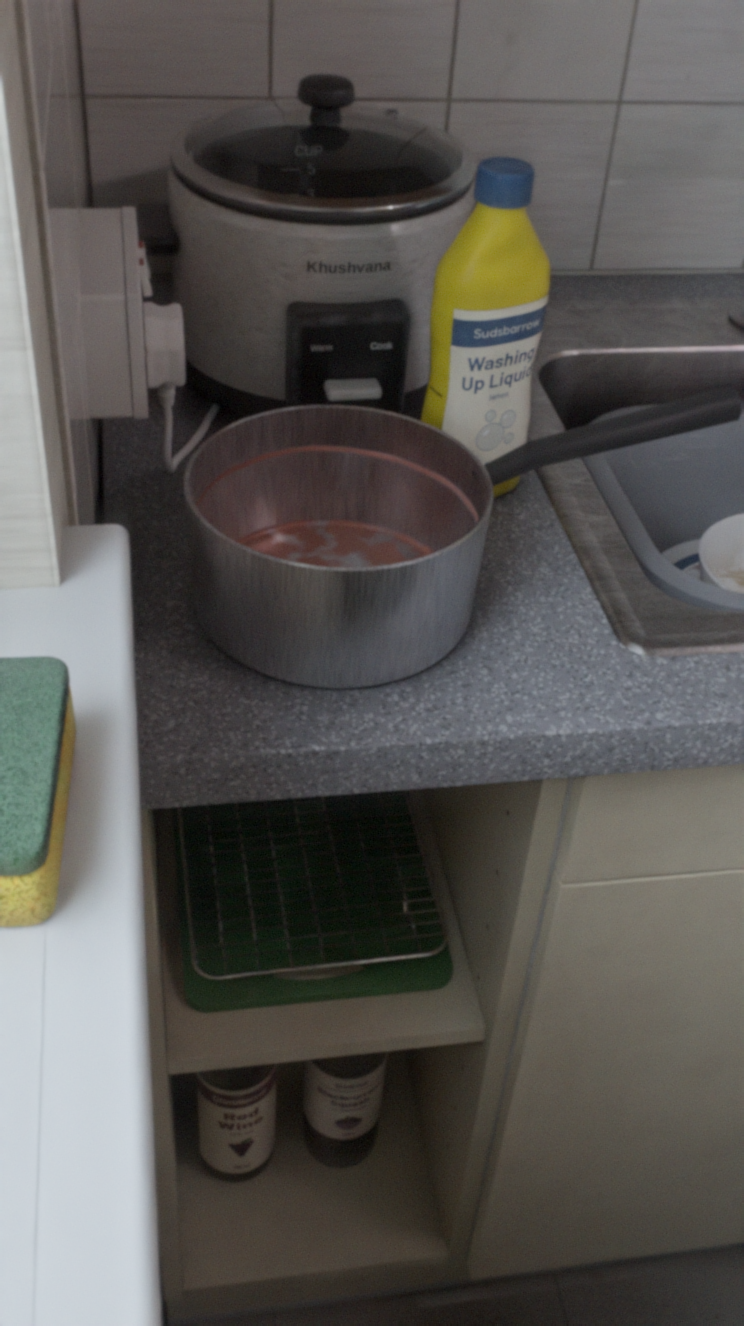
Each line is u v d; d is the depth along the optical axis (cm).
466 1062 113.2
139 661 76.7
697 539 115.4
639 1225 124.6
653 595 84.4
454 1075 118.6
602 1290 141.5
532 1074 104.3
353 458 85.1
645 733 75.3
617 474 110.4
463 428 87.3
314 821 117.0
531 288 82.7
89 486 77.2
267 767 72.2
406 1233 127.8
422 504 84.9
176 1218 113.7
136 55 105.6
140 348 81.6
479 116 113.2
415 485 84.6
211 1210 128.5
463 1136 116.3
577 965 95.8
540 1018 99.4
